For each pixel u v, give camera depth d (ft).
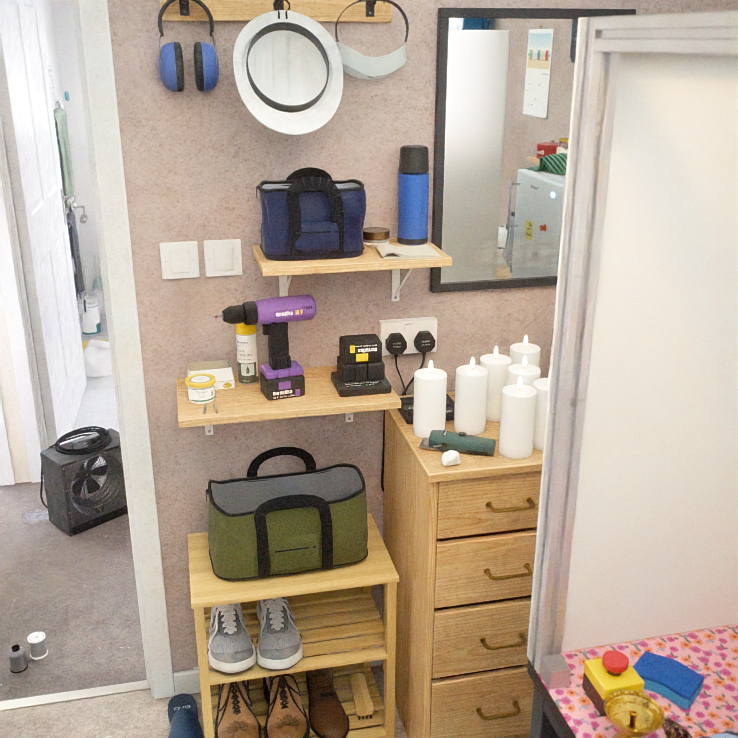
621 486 4.549
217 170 6.440
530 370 6.529
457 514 6.250
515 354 6.962
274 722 7.246
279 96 6.260
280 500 6.376
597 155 3.760
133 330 6.672
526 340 6.992
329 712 7.402
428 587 6.425
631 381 4.334
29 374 11.239
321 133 6.511
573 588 4.717
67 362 13.240
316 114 5.819
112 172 6.237
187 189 6.440
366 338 6.663
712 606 5.005
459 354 7.412
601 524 4.607
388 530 7.579
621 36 3.393
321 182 5.935
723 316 4.325
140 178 6.340
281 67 6.276
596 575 4.722
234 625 7.035
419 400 6.464
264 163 6.497
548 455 4.324
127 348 6.711
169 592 7.605
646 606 4.886
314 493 7.273
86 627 8.879
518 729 7.124
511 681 6.924
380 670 8.277
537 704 4.823
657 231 4.074
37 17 12.623
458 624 6.604
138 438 6.989
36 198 11.681
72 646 8.602
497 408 6.801
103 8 5.858
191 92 6.211
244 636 7.008
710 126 3.949
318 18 6.173
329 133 6.524
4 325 10.999
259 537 6.523
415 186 6.490
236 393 6.620
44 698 7.906
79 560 10.018
